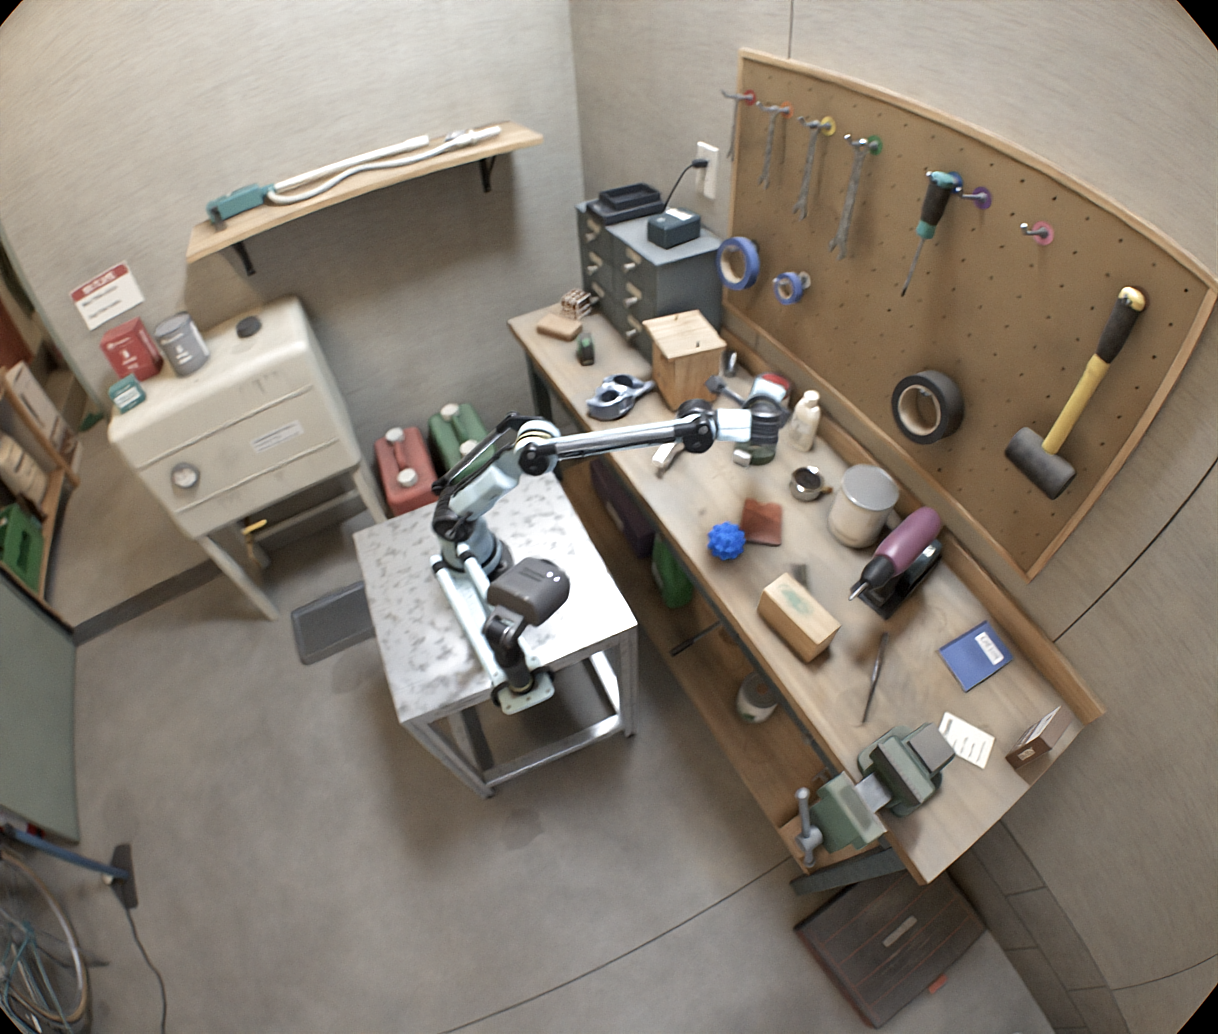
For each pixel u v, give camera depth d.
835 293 1.014
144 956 1.214
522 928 1.380
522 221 1.790
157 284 1.331
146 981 1.163
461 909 1.414
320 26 1.086
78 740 1.691
